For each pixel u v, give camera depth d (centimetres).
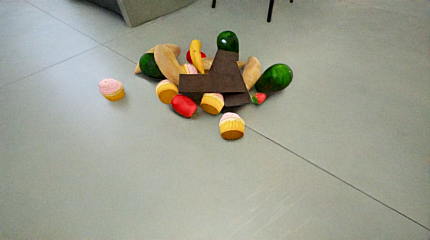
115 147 40.7
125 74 58.1
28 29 78.3
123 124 44.9
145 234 30.0
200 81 45.0
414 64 62.7
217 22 84.1
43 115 46.7
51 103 49.5
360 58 65.0
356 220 31.5
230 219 31.5
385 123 45.6
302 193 34.4
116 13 90.2
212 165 38.0
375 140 42.3
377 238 29.8
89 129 43.9
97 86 54.2
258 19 86.5
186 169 37.4
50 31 77.2
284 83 44.4
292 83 55.6
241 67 57.9
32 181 35.6
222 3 100.2
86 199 33.5
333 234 30.2
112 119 45.9
